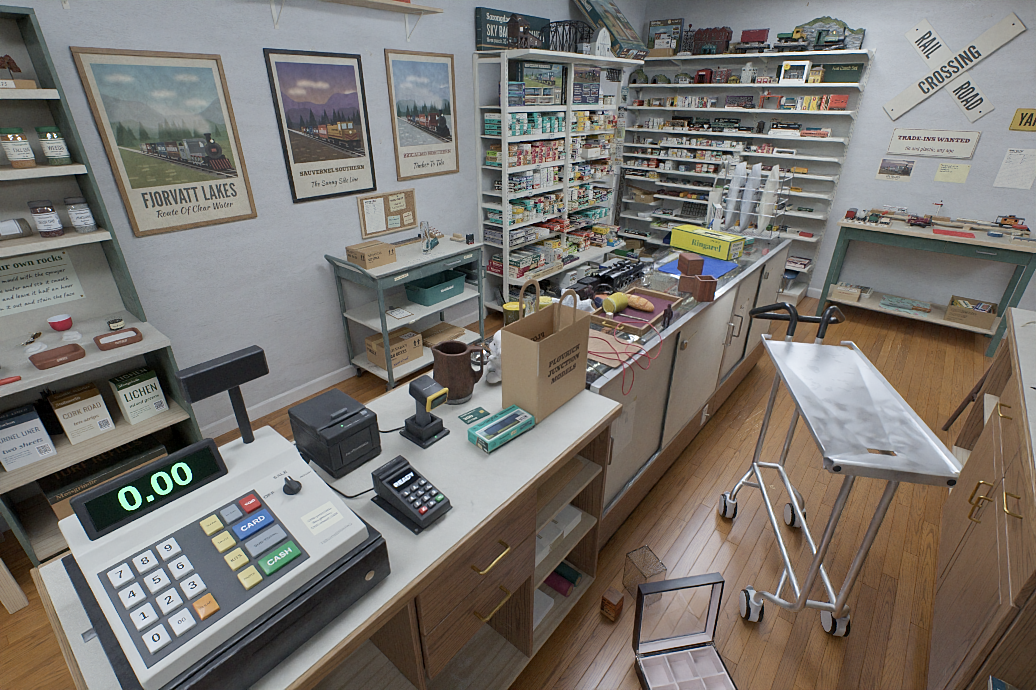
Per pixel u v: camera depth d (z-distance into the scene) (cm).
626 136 545.4
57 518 215.8
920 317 405.6
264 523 91.0
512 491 122.3
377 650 127.4
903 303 432.1
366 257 289.2
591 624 188.6
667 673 170.3
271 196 274.9
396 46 306.4
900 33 391.7
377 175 322.0
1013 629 122.2
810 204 470.3
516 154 377.2
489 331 419.3
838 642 183.2
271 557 86.2
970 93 377.9
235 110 249.6
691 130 494.3
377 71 301.6
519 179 390.4
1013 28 352.6
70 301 219.7
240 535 88.4
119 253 209.6
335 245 313.4
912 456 137.1
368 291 342.6
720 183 514.8
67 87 201.4
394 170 330.8
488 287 439.4
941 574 190.6
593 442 168.4
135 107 219.0
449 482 124.9
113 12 205.4
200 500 92.0
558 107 399.8
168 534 86.9
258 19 245.9
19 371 184.1
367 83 298.9
